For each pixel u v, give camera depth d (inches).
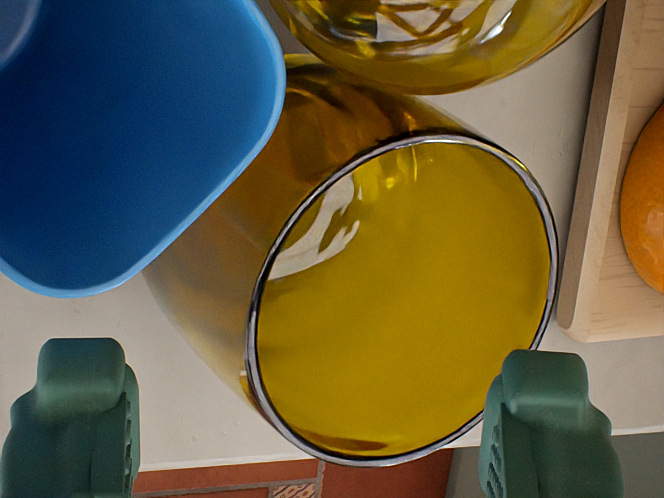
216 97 11.01
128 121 11.65
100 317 14.75
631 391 18.56
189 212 10.40
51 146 12.02
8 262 9.89
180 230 10.39
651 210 16.14
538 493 9.74
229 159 10.54
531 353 10.66
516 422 10.42
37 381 10.49
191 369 15.44
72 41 12.87
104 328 14.81
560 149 16.82
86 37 12.70
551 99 16.53
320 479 62.01
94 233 10.80
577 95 16.69
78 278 10.30
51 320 14.51
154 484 58.15
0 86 13.21
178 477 58.57
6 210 11.11
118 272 10.31
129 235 10.59
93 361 10.36
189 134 11.03
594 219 16.70
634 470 51.01
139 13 11.90
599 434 10.48
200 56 11.22
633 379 18.51
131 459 10.77
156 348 15.16
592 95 16.57
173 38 11.52
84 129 11.95
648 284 17.10
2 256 9.89
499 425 10.52
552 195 16.97
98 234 10.78
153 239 10.41
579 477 10.00
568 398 10.38
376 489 63.51
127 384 10.57
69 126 12.11
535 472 9.93
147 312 14.98
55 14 13.19
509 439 10.24
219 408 15.75
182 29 11.36
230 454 16.01
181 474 58.59
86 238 10.78
